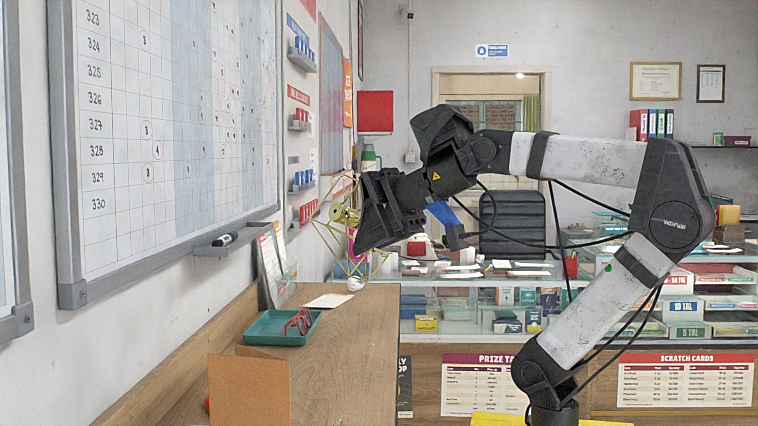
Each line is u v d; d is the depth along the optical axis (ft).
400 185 3.150
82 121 2.395
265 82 5.599
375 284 6.380
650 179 2.459
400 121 19.954
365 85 19.907
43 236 2.230
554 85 19.643
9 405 2.019
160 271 3.331
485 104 31.833
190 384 3.608
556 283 9.785
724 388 9.806
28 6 2.122
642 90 19.511
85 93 2.416
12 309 1.946
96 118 2.507
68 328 2.398
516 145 2.800
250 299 5.041
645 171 2.467
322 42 9.696
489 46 19.620
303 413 3.245
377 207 3.118
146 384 2.987
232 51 4.514
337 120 11.905
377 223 3.184
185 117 3.547
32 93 2.156
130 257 2.829
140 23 2.922
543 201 15.236
